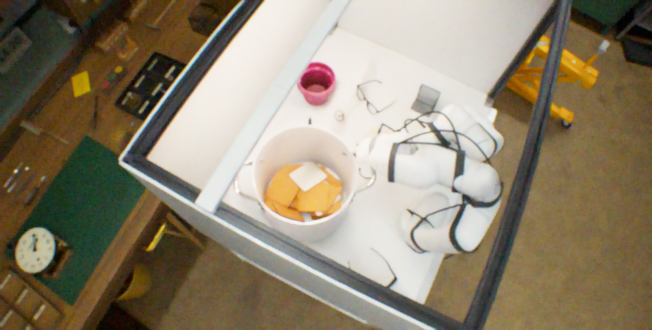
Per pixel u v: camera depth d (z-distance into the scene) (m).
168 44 1.343
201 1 1.388
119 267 1.061
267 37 1.095
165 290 1.885
